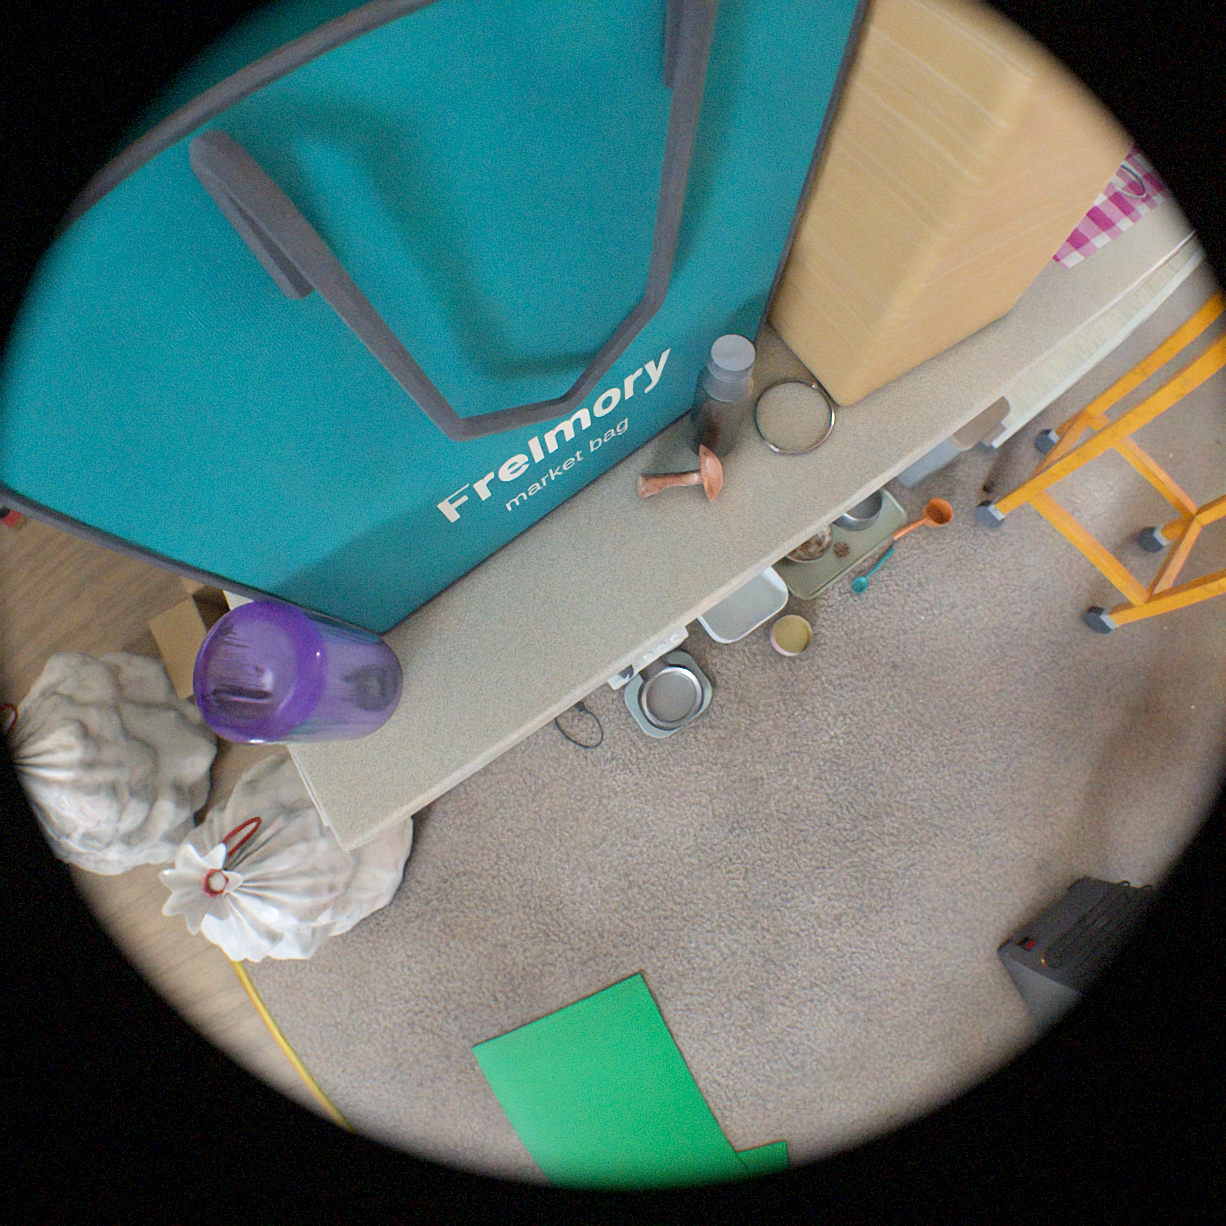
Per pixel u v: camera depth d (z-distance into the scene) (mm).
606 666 353
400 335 180
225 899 748
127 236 102
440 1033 1024
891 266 295
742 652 1259
